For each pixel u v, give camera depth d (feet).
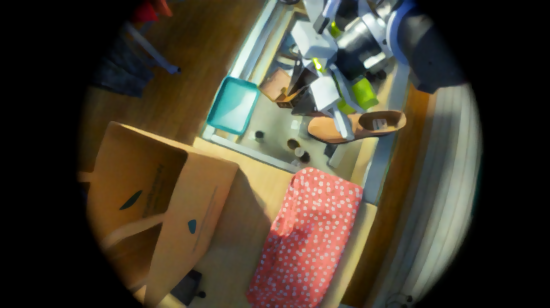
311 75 0.875
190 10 5.326
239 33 5.197
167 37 5.201
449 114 3.960
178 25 5.254
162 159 1.270
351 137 0.684
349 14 1.818
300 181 1.621
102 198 0.819
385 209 4.598
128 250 1.130
